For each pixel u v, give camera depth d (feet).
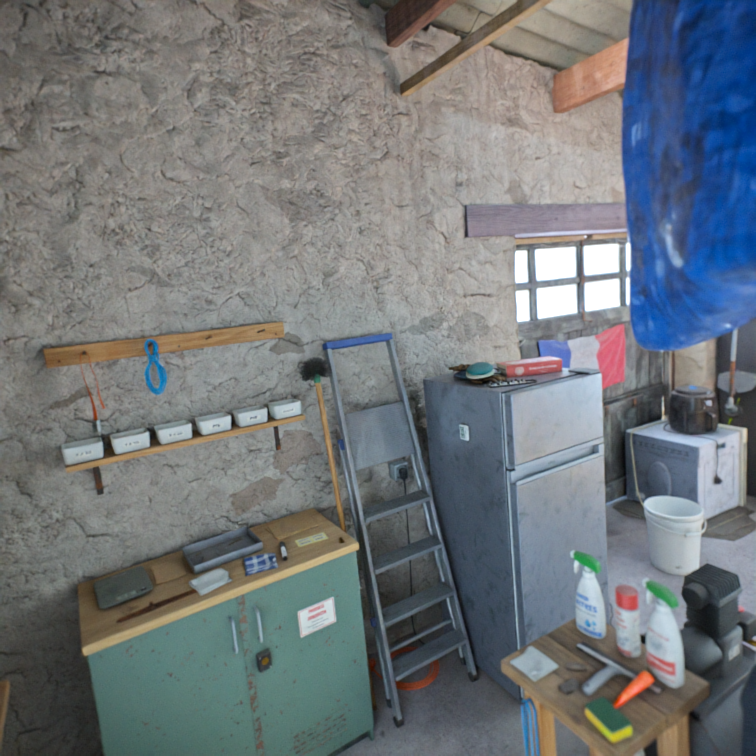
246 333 7.389
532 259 11.677
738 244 3.723
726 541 11.741
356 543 6.891
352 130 8.042
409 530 9.329
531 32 8.767
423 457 9.354
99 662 5.469
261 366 7.649
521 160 9.871
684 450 12.455
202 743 6.115
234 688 6.247
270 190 7.491
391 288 8.674
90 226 6.382
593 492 7.853
